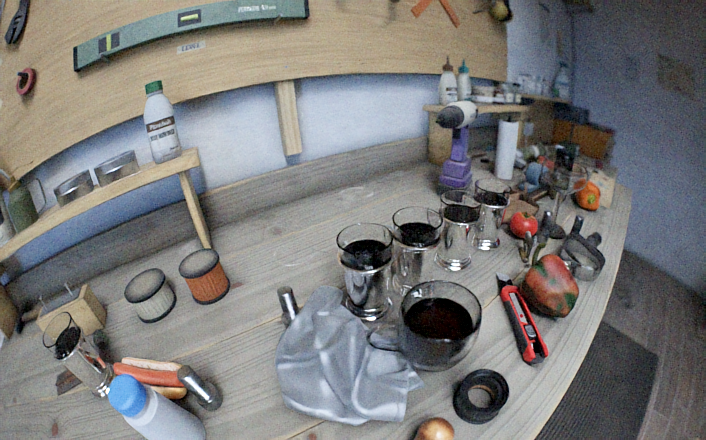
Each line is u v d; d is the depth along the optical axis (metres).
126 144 0.405
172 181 0.502
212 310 0.356
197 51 0.388
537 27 1.061
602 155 1.178
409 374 0.252
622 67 1.164
